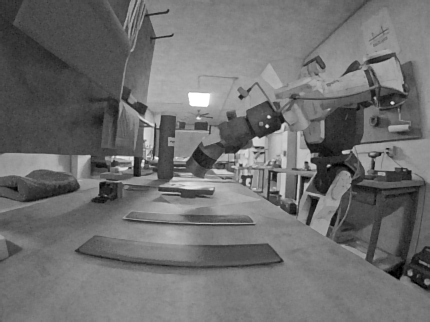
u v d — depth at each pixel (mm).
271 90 4887
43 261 118
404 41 1024
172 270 154
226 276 149
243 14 2094
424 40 818
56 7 115
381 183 922
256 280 142
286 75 3358
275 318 95
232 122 485
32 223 184
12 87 177
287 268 159
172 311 101
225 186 737
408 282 697
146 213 312
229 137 476
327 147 678
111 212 303
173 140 896
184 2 1892
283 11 1925
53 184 403
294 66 3147
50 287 91
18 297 67
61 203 303
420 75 943
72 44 161
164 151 871
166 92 5439
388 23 1143
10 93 175
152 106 7025
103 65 244
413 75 1002
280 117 455
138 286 123
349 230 1592
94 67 221
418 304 66
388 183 914
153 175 1407
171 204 406
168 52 3163
